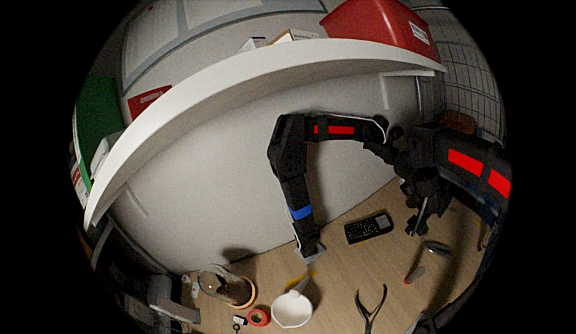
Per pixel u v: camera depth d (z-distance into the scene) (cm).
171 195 32.3
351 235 43.6
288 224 49.4
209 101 9.1
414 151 17.2
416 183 18.7
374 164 52.4
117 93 13.6
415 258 25.7
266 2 19.3
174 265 41.9
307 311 24.7
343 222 52.2
